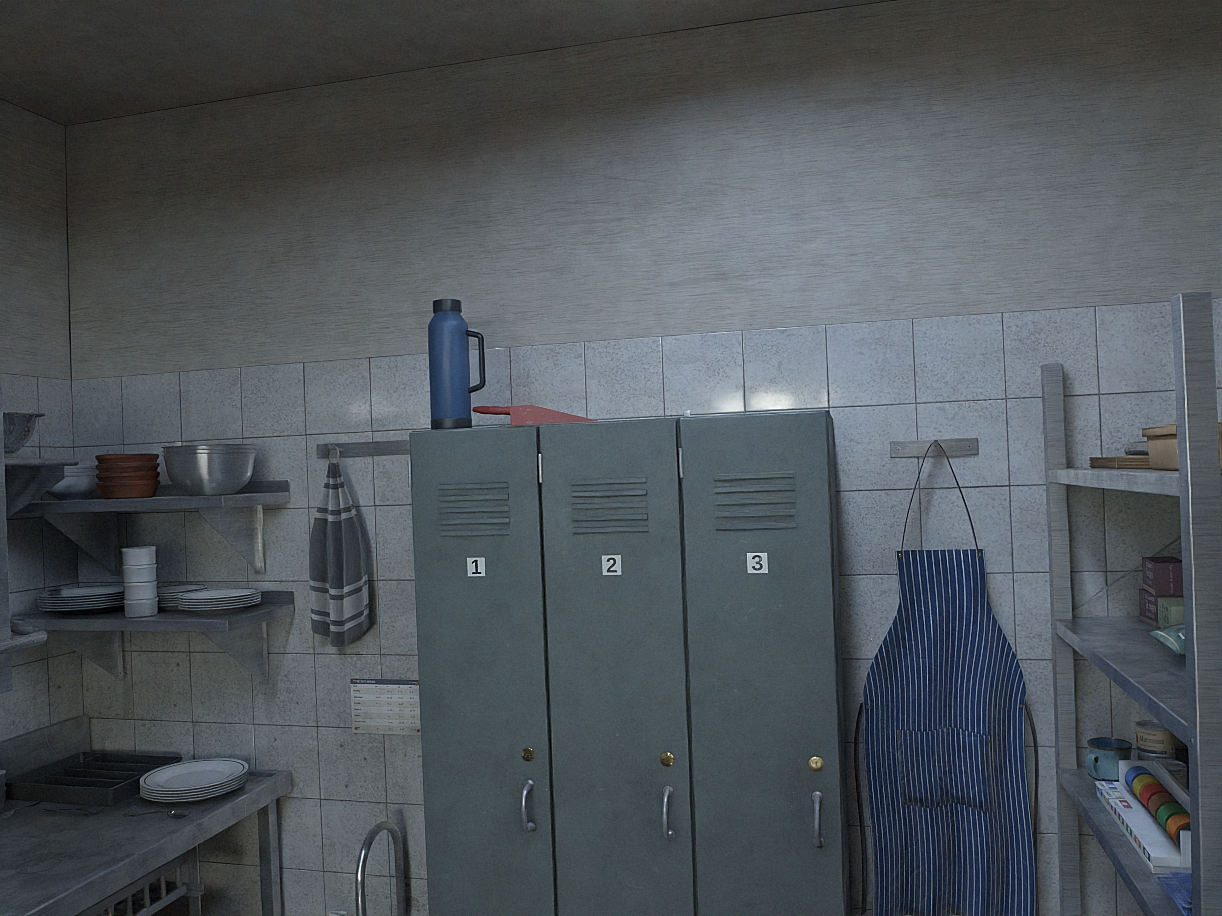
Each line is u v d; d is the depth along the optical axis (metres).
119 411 2.851
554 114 2.526
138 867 2.113
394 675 2.638
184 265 2.799
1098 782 1.990
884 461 2.327
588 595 2.030
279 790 2.643
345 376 2.671
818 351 2.364
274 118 2.727
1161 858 1.613
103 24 2.275
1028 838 2.202
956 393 2.287
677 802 1.985
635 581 2.006
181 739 2.802
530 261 2.543
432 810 2.116
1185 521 1.278
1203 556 1.258
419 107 2.619
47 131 2.835
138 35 2.341
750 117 2.405
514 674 2.070
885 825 2.271
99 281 2.870
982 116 2.274
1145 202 2.188
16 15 2.206
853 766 2.345
